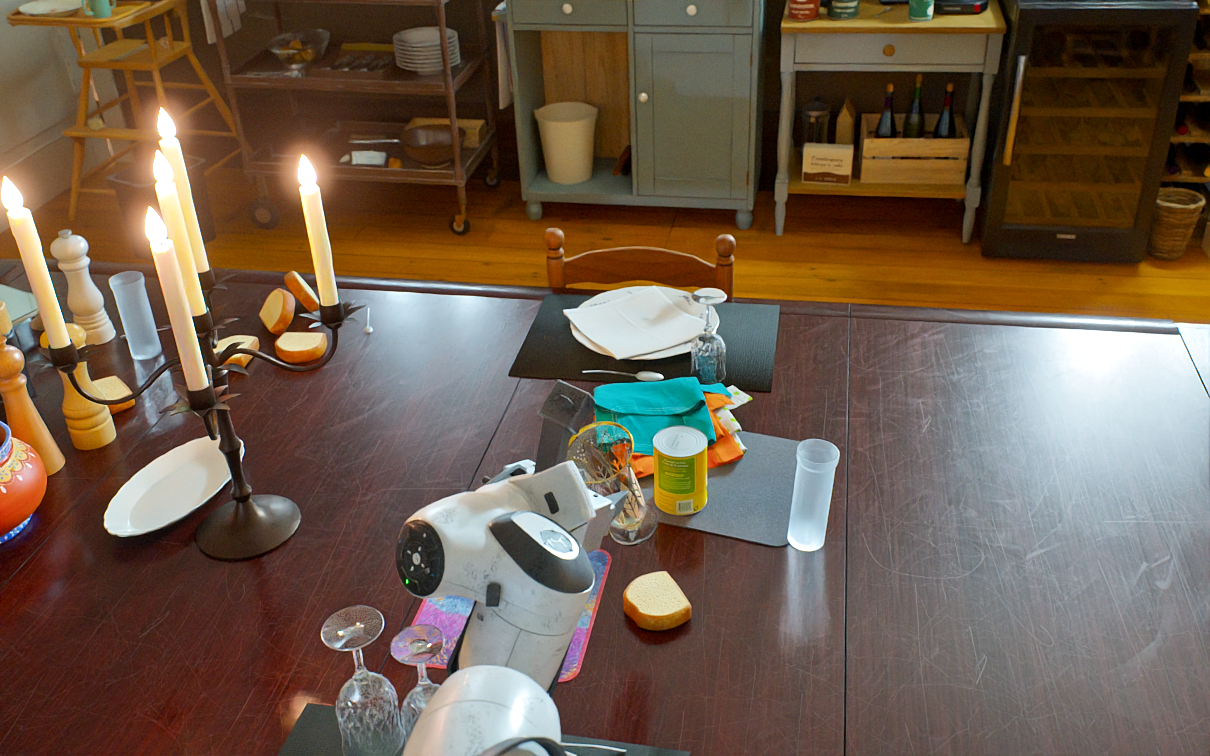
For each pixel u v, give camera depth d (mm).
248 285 2316
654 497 1676
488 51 4424
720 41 3939
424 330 2134
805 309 2153
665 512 1645
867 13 3893
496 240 4277
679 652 1418
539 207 4398
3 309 1903
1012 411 1842
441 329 2135
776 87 4393
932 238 4156
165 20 4349
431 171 4202
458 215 4273
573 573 1055
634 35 3984
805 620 1458
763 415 1854
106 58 4356
